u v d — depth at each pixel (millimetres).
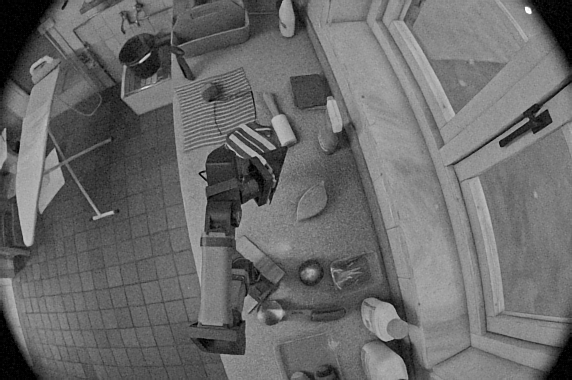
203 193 940
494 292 558
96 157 1916
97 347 1614
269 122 993
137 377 1586
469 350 604
